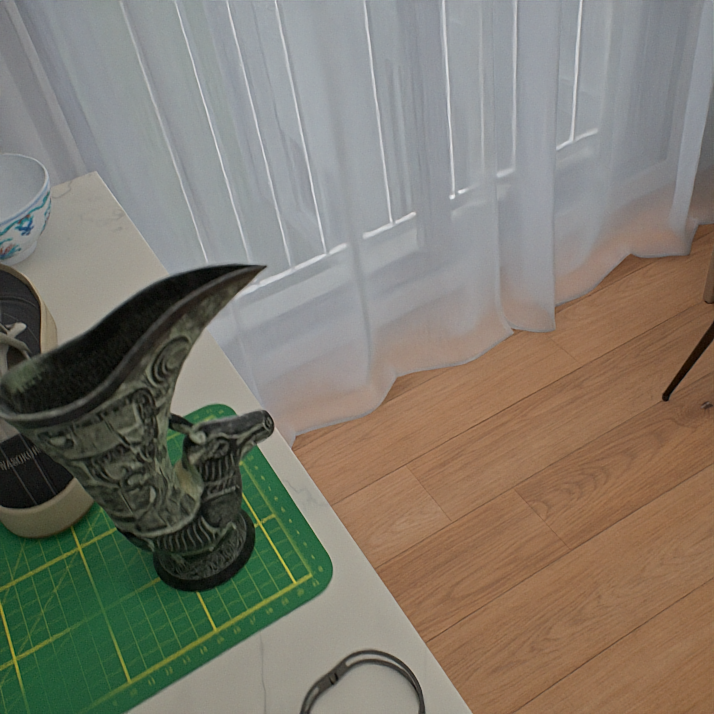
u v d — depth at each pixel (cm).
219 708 44.3
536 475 183.4
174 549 46.5
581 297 221.9
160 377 39.9
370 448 194.5
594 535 171.3
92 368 42.1
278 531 51.2
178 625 47.6
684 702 146.9
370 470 190.0
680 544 167.7
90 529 53.2
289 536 50.8
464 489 183.1
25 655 47.7
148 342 38.3
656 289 220.4
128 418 39.8
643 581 163.1
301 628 46.8
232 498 47.4
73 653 47.3
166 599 48.9
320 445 197.1
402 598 166.6
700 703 146.6
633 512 174.2
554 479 182.1
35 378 40.7
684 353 203.3
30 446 49.1
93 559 51.5
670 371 199.8
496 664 155.1
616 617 158.7
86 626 48.4
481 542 173.3
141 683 45.5
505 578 167.0
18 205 78.2
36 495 50.4
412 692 43.5
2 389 39.3
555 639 157.1
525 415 195.7
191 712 44.3
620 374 201.1
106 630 48.0
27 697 45.9
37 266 74.7
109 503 43.2
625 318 214.3
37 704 45.6
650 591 161.6
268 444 56.6
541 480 182.3
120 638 47.6
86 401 37.9
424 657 44.7
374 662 44.7
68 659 47.1
